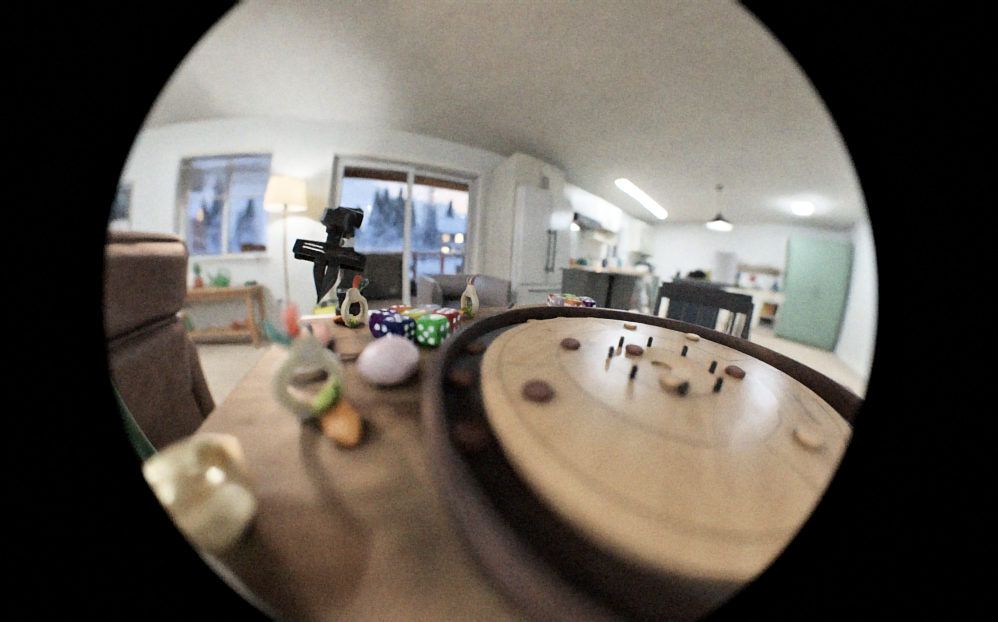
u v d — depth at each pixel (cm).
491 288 188.6
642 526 6.7
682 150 164.2
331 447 13.1
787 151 83.3
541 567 6.3
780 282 240.4
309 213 171.9
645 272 454.8
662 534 5.9
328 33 63.9
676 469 9.6
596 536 7.4
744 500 5.6
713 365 21.4
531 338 36.1
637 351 29.0
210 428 9.5
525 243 222.7
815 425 7.2
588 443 13.4
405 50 92.3
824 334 143.0
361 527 7.8
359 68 100.7
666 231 473.3
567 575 5.8
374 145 188.2
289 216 161.6
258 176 135.4
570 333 39.4
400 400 21.0
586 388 21.0
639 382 21.6
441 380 22.1
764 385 16.2
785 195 143.2
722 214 298.3
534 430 15.1
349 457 12.7
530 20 70.8
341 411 15.2
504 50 96.0
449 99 151.1
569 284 172.5
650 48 69.1
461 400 21.1
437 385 18.0
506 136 214.9
